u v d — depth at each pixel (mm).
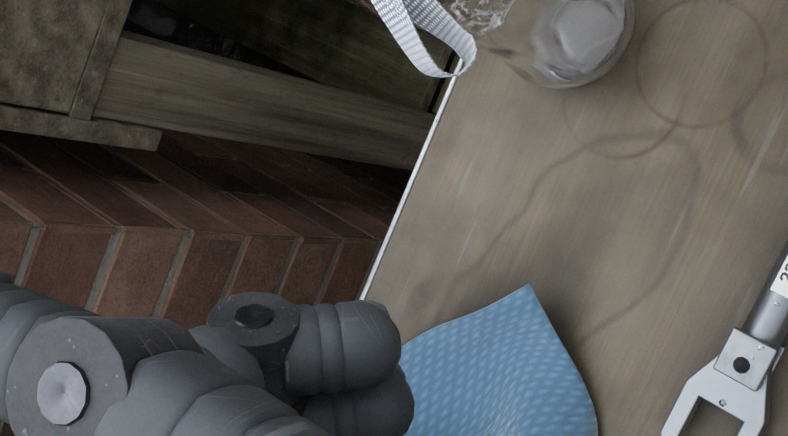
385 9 335
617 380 523
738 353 470
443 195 584
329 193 1219
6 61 695
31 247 708
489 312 534
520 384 537
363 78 1293
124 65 789
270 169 1206
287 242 943
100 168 907
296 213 1056
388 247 602
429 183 589
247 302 159
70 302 757
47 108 739
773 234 486
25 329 117
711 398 481
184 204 902
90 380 110
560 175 546
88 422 110
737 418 490
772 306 465
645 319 517
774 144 488
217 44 1826
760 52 494
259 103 933
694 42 511
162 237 806
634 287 521
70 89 748
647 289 517
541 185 552
